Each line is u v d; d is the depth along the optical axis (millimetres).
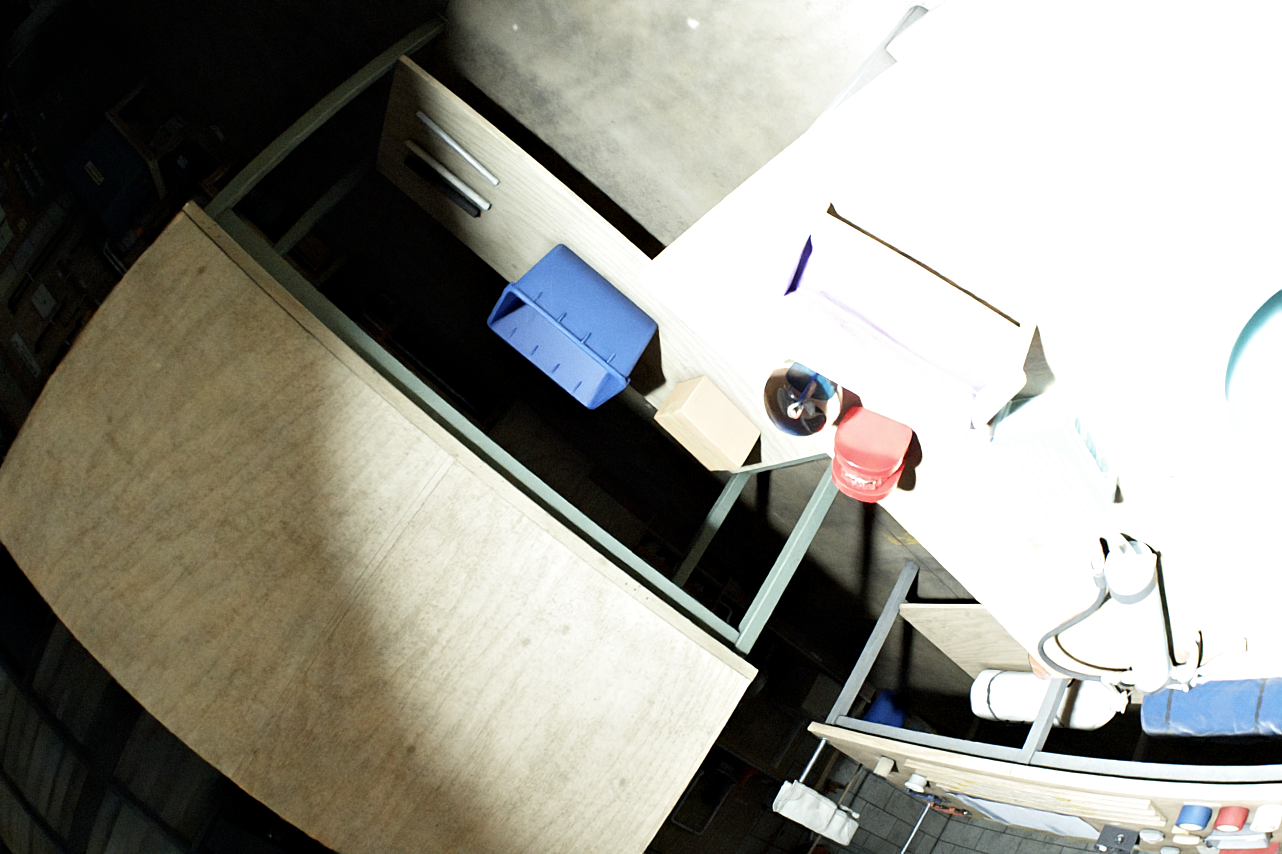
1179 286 390
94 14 2582
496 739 1418
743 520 3413
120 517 1115
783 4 1185
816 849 4559
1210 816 1144
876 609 3427
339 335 1446
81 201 2998
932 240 507
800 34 1228
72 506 1054
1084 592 762
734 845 4407
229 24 2130
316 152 2697
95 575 1061
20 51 2139
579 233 1853
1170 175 333
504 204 1923
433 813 1320
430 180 1964
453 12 1618
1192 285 382
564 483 3771
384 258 3229
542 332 2150
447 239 2725
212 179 3105
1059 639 891
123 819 2752
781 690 4597
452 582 1440
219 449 1250
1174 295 399
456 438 1536
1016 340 494
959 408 538
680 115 1586
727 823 4415
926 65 387
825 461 2546
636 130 1704
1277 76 218
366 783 1269
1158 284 402
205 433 1239
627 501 3957
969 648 2672
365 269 3319
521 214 1921
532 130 1904
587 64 1584
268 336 1331
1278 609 539
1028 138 385
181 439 1211
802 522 1918
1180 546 588
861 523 2777
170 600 1145
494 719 1425
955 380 550
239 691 1183
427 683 1376
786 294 566
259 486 1282
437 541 1440
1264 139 260
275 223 3399
